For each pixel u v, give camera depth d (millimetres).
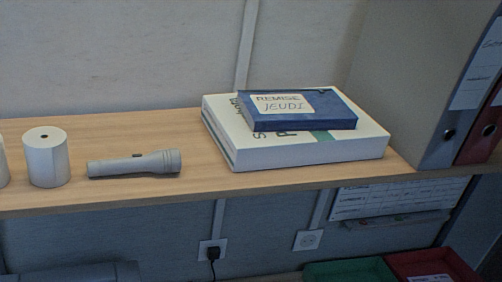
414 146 826
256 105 853
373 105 931
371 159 855
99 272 1129
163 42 923
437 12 742
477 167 847
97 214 1177
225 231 1301
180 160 778
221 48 953
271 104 858
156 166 777
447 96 738
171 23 902
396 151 876
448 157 822
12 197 741
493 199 1427
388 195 1308
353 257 1482
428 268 1483
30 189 759
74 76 935
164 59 946
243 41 937
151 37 912
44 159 726
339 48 1000
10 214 723
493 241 1573
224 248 1339
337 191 1269
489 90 741
